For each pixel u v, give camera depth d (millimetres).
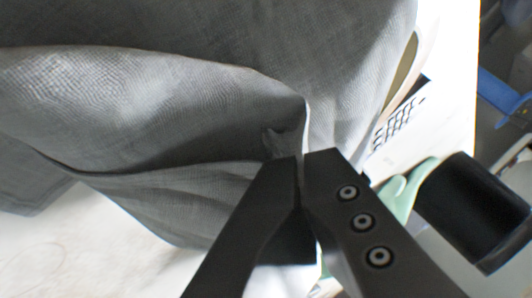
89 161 110
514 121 1924
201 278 96
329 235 98
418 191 835
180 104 107
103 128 99
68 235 200
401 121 347
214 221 140
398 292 79
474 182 797
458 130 709
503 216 766
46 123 92
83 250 217
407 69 192
